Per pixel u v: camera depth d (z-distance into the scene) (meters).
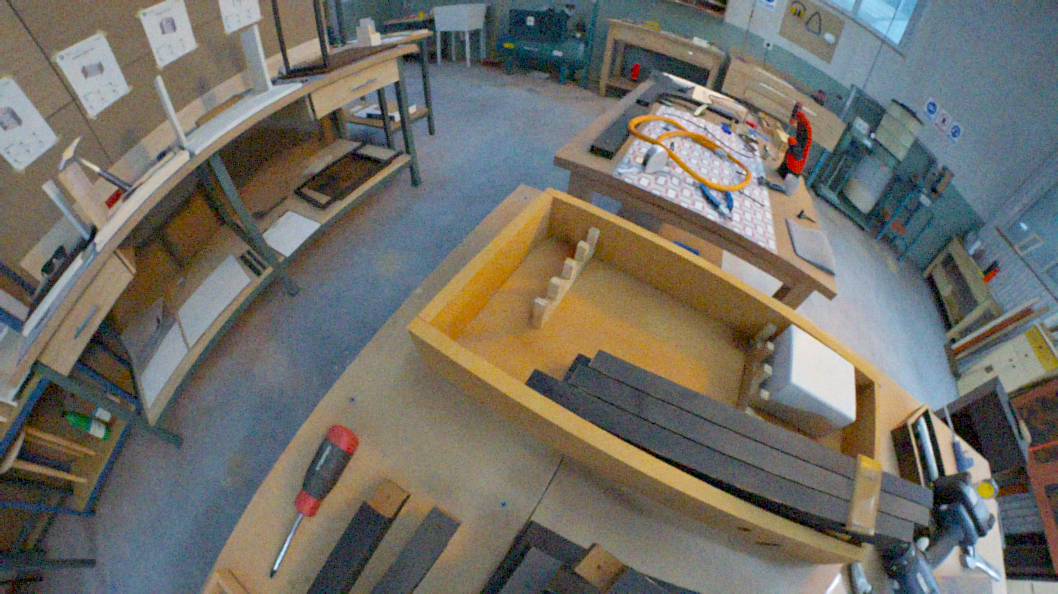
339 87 0.926
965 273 1.121
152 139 0.604
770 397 0.287
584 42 2.570
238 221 1.227
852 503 0.151
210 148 0.574
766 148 0.802
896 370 1.133
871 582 0.143
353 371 0.324
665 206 0.562
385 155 1.536
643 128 0.736
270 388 0.976
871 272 1.671
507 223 0.472
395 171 1.495
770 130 0.926
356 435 0.275
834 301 1.419
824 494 0.168
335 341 1.121
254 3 0.672
